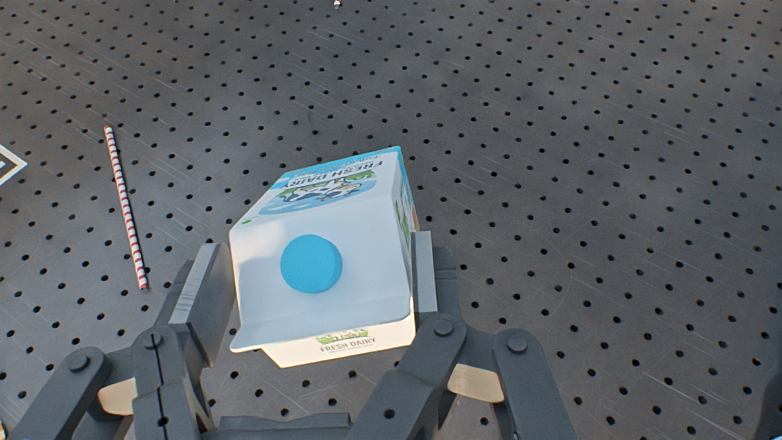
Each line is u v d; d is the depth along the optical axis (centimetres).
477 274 43.4
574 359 39.6
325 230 17.8
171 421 11.6
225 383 39.3
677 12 60.0
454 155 50.0
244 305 17.9
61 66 58.1
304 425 12.1
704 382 38.5
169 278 43.9
